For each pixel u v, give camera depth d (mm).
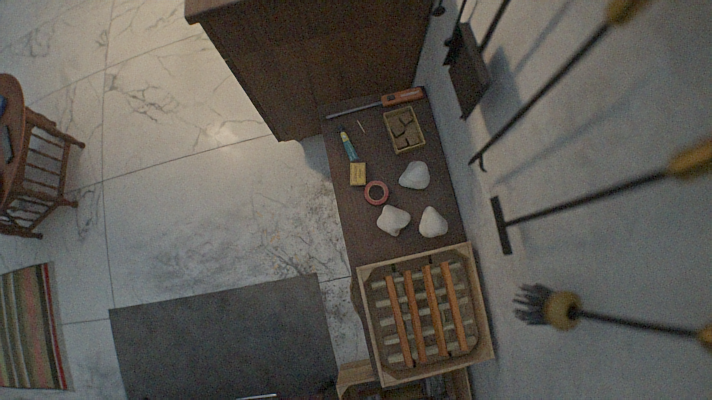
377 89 1002
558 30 323
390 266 818
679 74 189
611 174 300
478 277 800
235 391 1209
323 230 1304
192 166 1355
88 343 1242
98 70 1452
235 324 1251
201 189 1339
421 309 769
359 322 1249
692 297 209
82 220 1329
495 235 649
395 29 728
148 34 1473
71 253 1306
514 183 527
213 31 603
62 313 1263
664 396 239
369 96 895
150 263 1295
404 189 855
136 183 1350
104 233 1318
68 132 1402
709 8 141
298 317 1253
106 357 1232
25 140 1018
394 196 852
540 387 532
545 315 365
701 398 189
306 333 1243
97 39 1486
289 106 988
